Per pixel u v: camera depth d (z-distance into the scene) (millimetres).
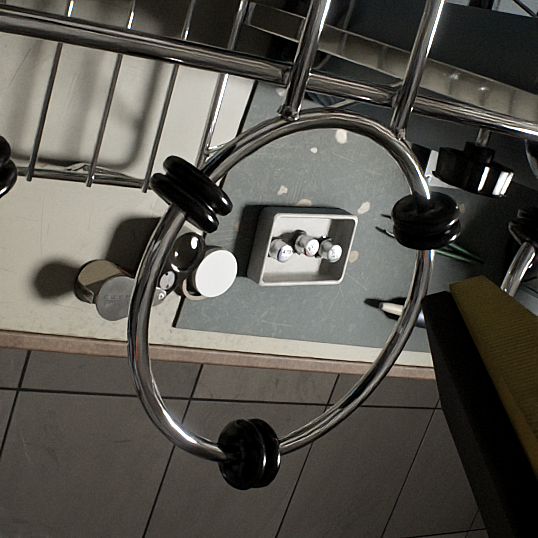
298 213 667
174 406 1762
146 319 226
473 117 273
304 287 717
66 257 593
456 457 2354
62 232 586
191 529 1904
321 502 2110
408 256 772
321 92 239
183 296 658
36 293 590
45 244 582
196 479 1861
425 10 245
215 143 628
